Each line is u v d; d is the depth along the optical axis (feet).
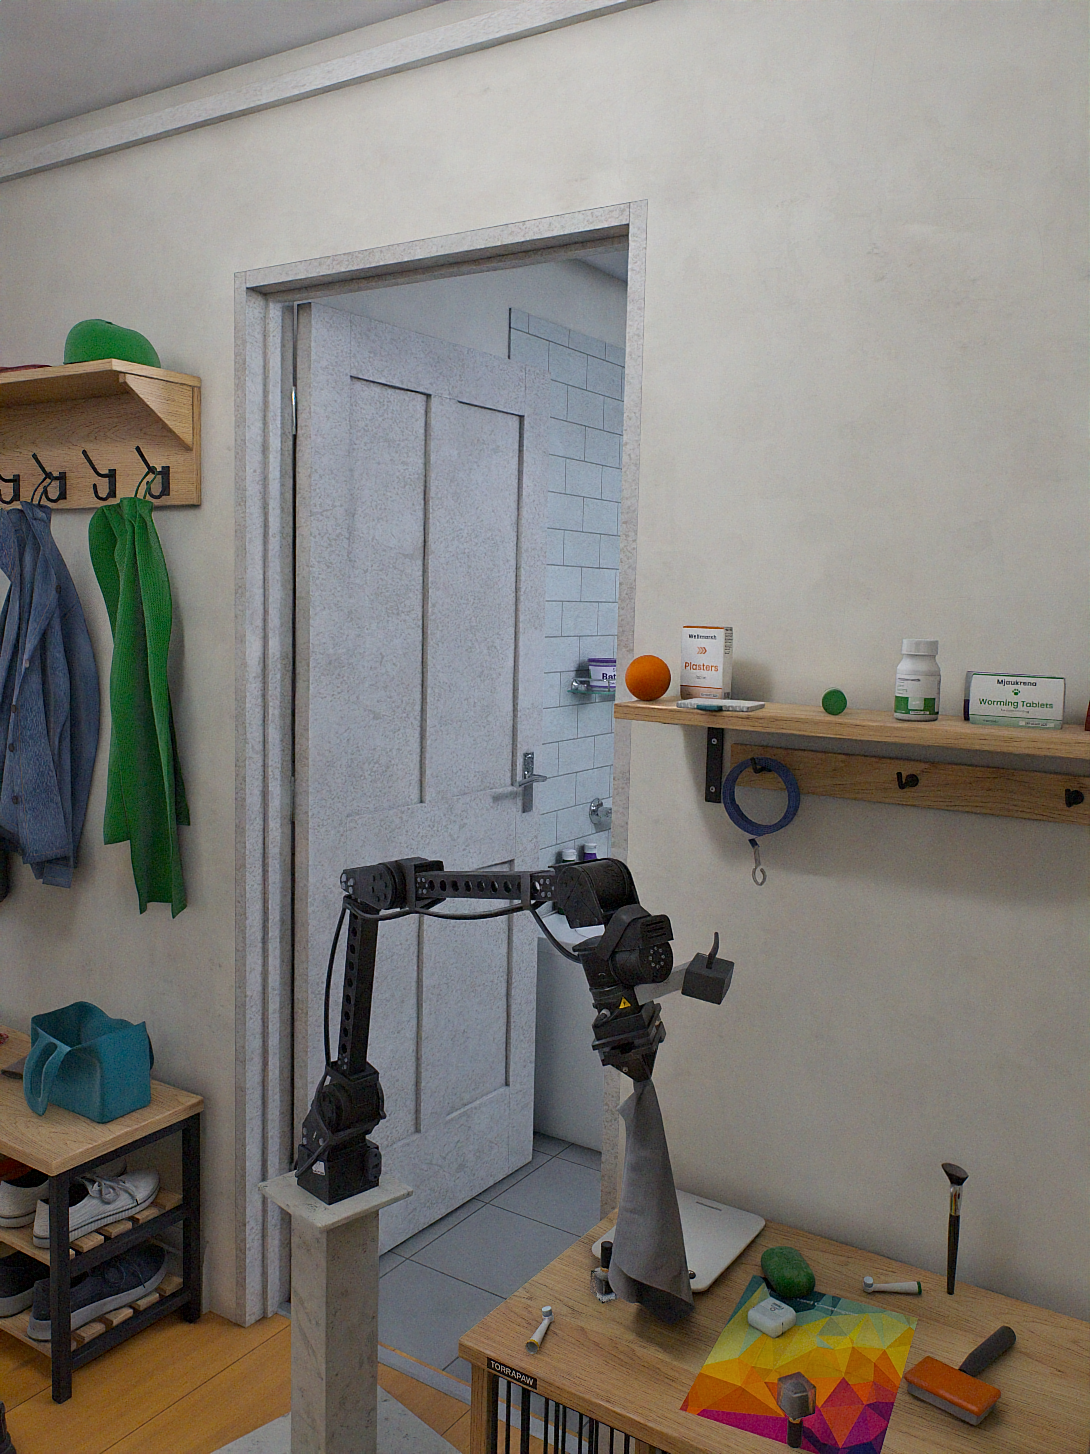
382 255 6.621
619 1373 4.515
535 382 9.427
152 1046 8.170
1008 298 4.880
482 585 9.148
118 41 6.828
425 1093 8.978
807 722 4.850
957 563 5.061
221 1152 7.860
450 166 6.333
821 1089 5.555
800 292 5.350
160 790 7.820
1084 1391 4.477
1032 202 4.806
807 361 5.354
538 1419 7.046
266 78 6.998
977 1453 4.136
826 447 5.334
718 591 5.665
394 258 6.577
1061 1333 4.832
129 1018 8.285
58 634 7.993
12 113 7.912
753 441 5.518
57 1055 7.372
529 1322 4.819
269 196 7.049
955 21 4.917
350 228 6.732
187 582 7.662
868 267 5.178
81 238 7.996
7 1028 8.930
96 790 8.310
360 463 7.982
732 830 5.710
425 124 6.402
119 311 7.839
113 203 7.798
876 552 5.244
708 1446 4.138
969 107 4.911
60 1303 7.020
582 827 11.777
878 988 5.374
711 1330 4.795
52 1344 7.071
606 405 11.571
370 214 6.647
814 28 5.235
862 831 5.364
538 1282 5.101
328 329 7.595
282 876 7.824
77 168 7.969
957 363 5.005
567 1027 10.565
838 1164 5.534
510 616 9.468
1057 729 4.597
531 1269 8.613
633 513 5.882
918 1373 4.419
